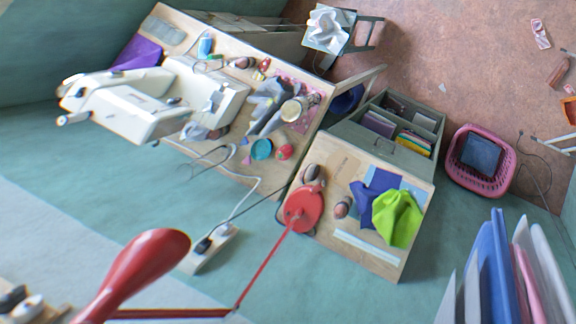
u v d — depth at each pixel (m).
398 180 0.813
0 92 0.750
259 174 0.860
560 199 1.504
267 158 0.870
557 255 1.175
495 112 1.602
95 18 0.876
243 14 1.442
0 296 0.449
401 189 0.810
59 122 0.602
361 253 0.774
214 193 0.788
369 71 1.362
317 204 0.784
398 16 1.724
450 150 1.373
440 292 0.795
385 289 0.737
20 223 0.556
